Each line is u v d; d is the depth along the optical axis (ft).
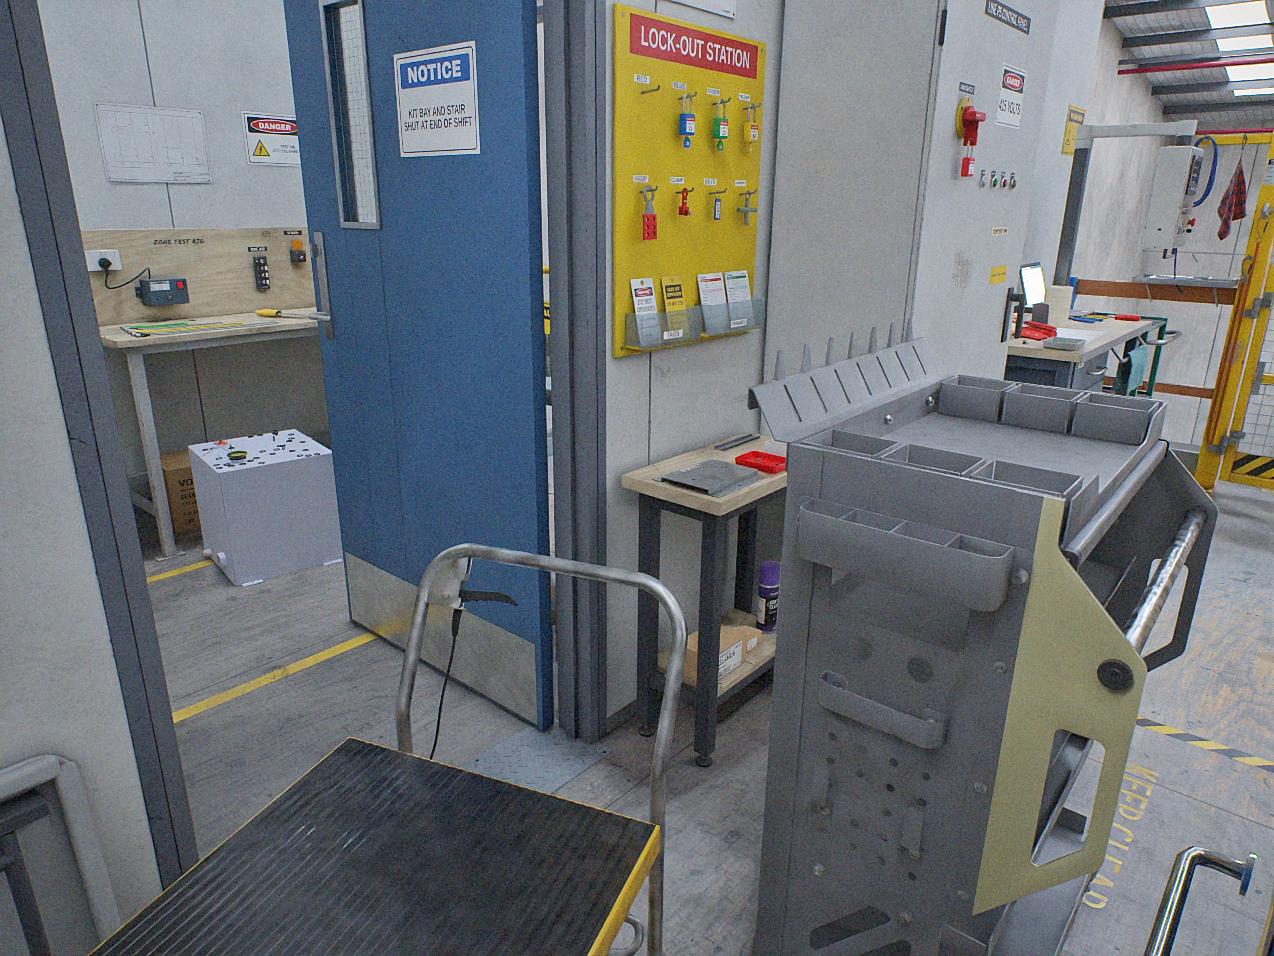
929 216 6.624
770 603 7.499
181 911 2.819
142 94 11.213
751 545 7.845
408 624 8.279
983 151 7.186
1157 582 3.672
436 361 6.981
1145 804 6.436
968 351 7.947
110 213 11.222
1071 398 4.820
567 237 5.850
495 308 6.338
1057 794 4.787
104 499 3.816
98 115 10.879
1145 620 3.339
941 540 3.322
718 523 6.149
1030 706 3.268
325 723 7.332
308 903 2.857
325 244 7.682
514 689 7.333
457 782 3.463
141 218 11.513
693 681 6.842
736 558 7.935
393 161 6.739
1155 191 11.872
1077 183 12.826
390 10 6.338
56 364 3.563
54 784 3.841
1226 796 6.537
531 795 3.388
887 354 4.841
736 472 6.449
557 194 5.812
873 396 4.548
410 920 2.793
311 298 12.702
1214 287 12.629
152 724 4.209
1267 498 13.302
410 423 7.447
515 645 7.171
